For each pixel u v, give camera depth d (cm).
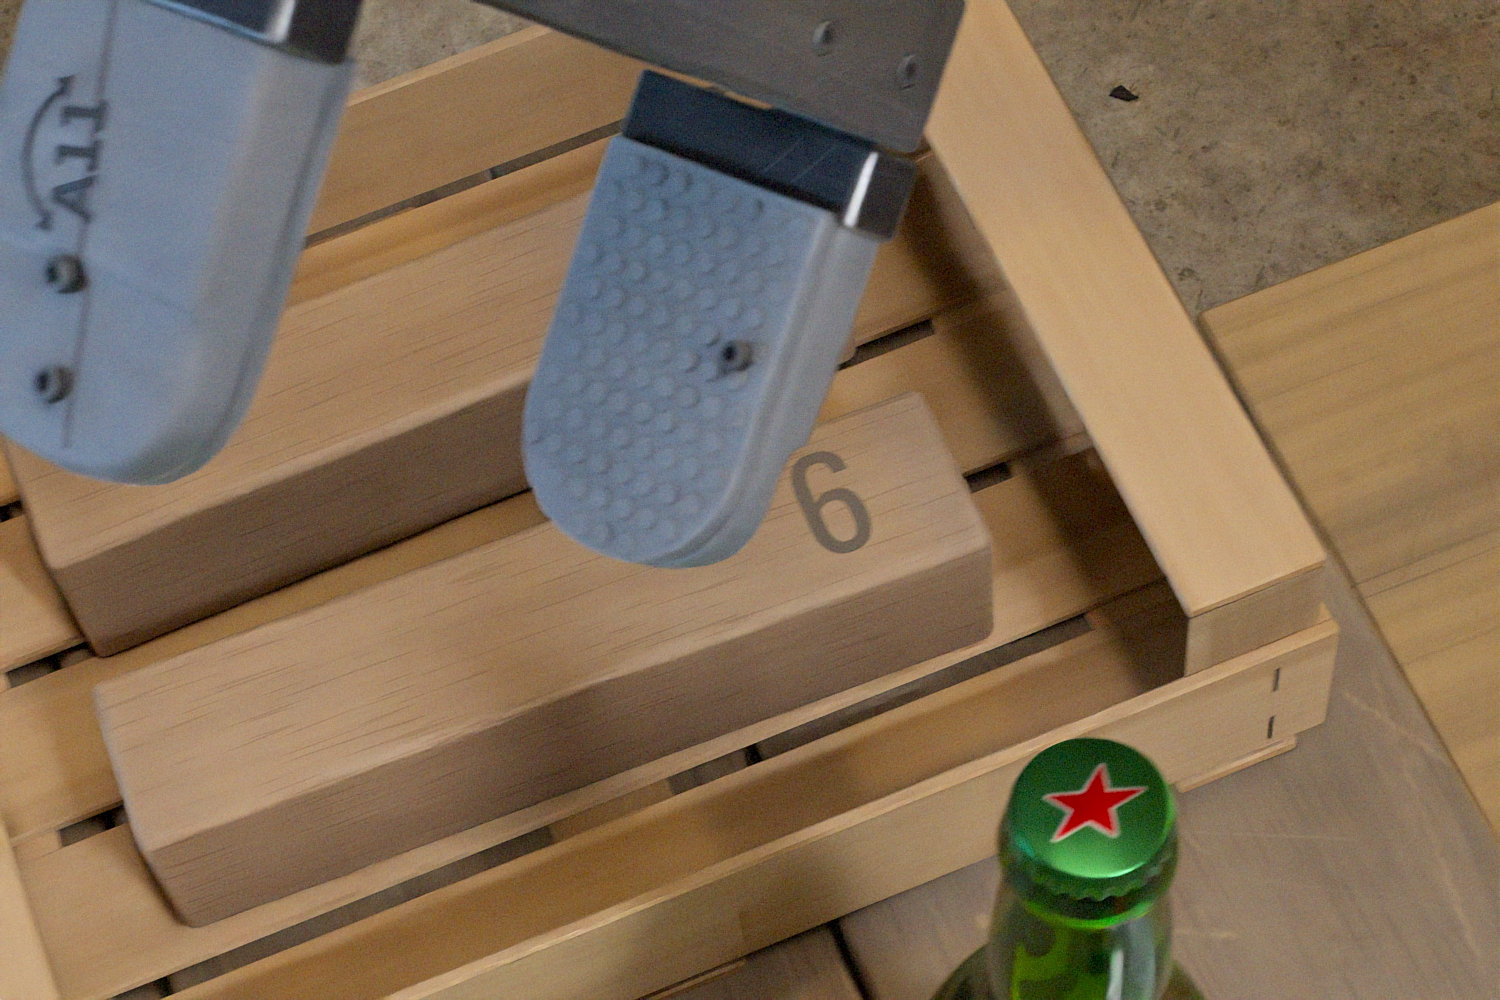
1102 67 172.3
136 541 68.1
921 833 64.8
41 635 71.9
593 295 41.5
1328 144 168.7
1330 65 171.1
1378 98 169.8
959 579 66.9
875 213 39.9
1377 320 84.3
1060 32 173.7
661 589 66.0
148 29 32.6
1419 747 68.5
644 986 65.9
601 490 41.3
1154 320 65.0
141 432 32.8
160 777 65.0
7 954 60.6
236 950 68.7
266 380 69.3
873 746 68.8
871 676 69.1
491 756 66.1
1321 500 81.9
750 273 40.0
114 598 69.5
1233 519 62.7
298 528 70.0
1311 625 64.5
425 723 65.0
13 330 34.0
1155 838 42.9
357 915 68.8
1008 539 70.9
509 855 69.1
